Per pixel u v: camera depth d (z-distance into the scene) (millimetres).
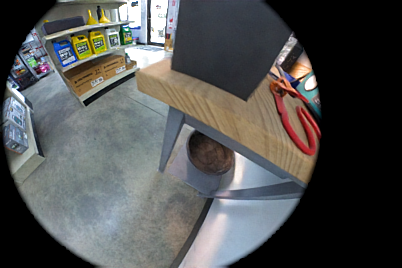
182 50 117
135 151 923
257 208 261
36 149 663
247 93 105
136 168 825
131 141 985
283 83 187
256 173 386
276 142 80
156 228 541
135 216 585
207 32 86
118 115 1185
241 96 112
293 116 110
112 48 1177
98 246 408
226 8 60
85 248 378
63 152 821
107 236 466
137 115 1203
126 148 934
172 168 663
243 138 108
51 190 578
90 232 460
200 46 101
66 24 578
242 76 96
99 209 580
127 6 2816
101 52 1057
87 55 955
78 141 922
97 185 693
